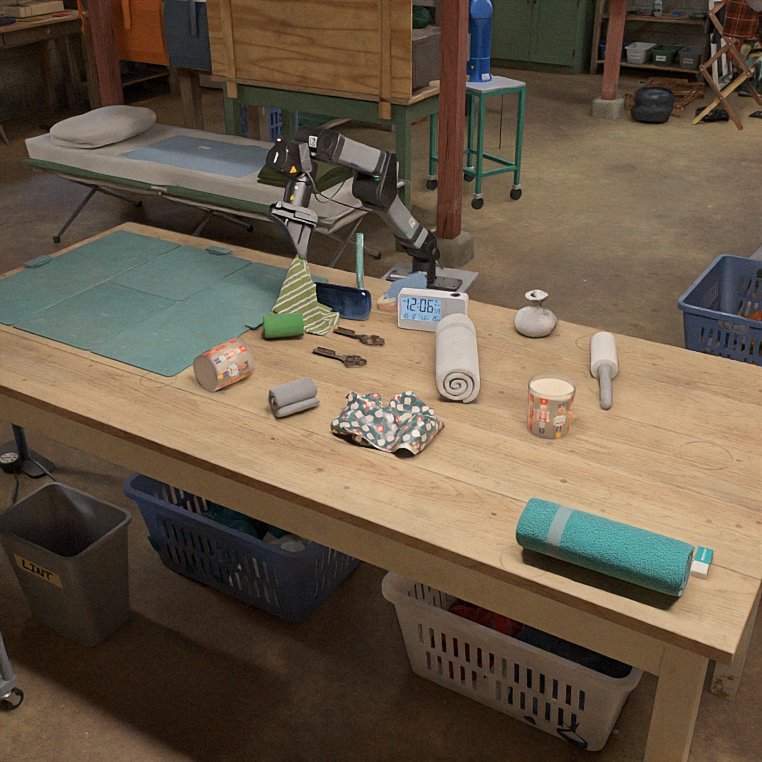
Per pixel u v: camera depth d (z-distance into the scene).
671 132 6.682
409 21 4.165
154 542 2.612
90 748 2.127
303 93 4.651
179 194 4.289
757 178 5.736
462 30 4.114
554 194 5.507
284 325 2.034
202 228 4.641
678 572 1.294
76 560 2.210
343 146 2.097
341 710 2.214
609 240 4.852
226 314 2.177
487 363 1.965
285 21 4.495
